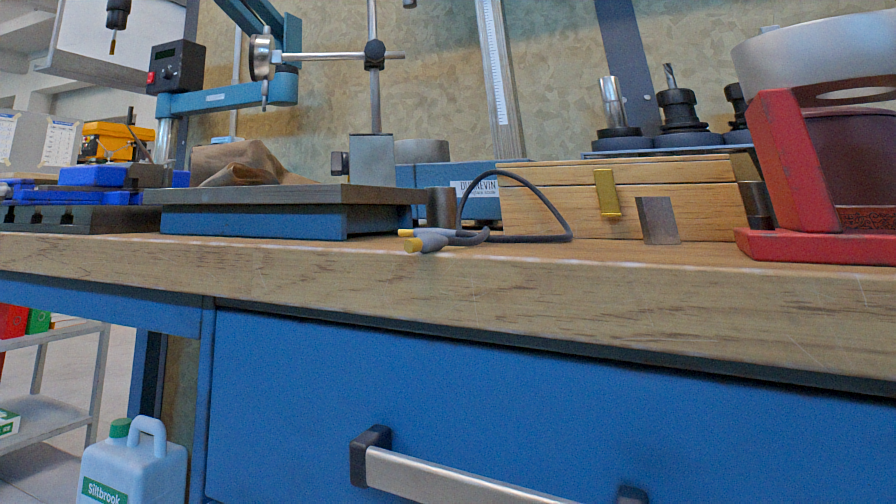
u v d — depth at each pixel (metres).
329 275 0.361
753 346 0.234
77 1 1.340
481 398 0.312
